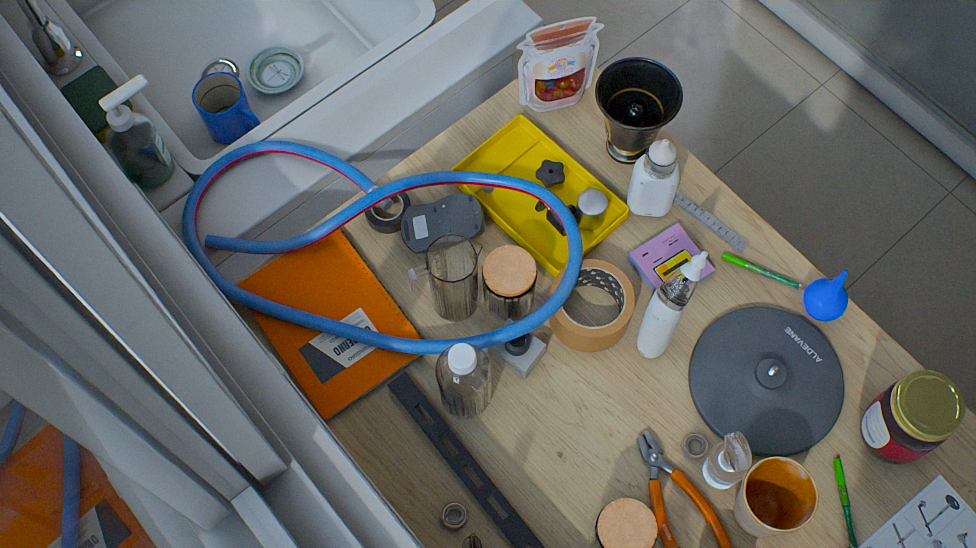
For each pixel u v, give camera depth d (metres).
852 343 1.171
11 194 0.414
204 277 1.032
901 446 1.033
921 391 1.011
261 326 1.176
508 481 1.105
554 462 1.114
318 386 1.144
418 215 1.220
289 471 0.911
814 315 1.158
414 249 1.203
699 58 2.430
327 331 1.160
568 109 1.318
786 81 2.398
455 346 1.032
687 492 1.089
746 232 1.236
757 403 1.121
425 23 1.383
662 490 1.099
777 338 1.157
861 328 1.179
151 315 0.560
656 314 1.048
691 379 1.142
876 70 2.311
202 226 1.248
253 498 0.859
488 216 1.250
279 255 1.229
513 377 1.158
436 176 1.220
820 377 1.137
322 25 1.657
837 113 2.357
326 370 1.152
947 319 2.126
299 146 1.274
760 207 2.249
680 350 1.170
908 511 1.084
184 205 1.262
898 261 2.187
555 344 1.175
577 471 1.109
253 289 1.197
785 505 1.065
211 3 1.681
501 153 1.286
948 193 2.260
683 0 2.509
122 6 1.681
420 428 1.133
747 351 1.148
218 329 1.005
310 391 1.141
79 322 0.512
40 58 1.366
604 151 1.289
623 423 1.133
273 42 1.643
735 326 1.167
